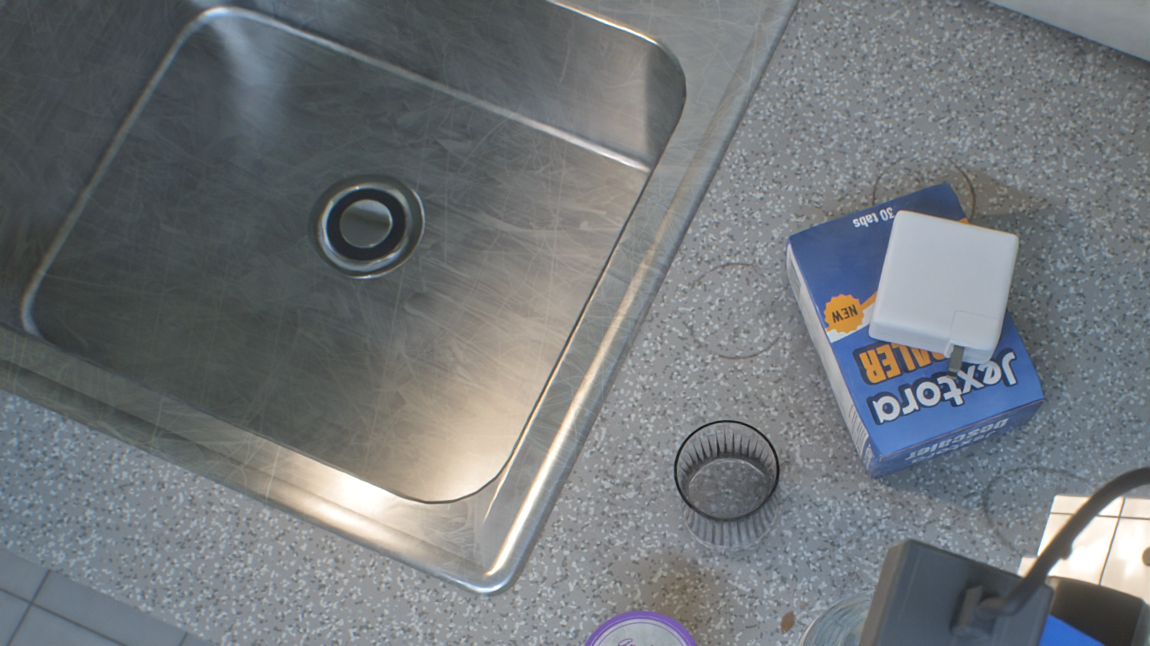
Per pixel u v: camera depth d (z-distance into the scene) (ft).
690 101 3.107
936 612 1.205
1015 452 2.924
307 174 3.684
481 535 2.876
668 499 2.901
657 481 2.910
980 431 2.830
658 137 3.514
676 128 3.092
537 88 3.560
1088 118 3.105
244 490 2.896
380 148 3.701
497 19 3.338
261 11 3.780
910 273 2.707
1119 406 2.947
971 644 1.205
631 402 2.950
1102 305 3.001
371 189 3.672
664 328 2.989
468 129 3.714
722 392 2.955
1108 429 2.935
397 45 3.650
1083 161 3.080
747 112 3.109
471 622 2.841
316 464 2.912
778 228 3.043
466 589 2.852
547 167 3.687
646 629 2.615
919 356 2.768
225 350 3.569
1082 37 3.152
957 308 2.690
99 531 2.887
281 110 3.728
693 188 3.051
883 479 2.911
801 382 2.960
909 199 2.848
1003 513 2.893
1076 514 1.118
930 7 3.171
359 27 3.645
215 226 3.650
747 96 3.106
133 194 3.672
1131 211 3.052
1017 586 1.074
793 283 2.938
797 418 2.942
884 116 3.106
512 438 3.513
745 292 3.008
